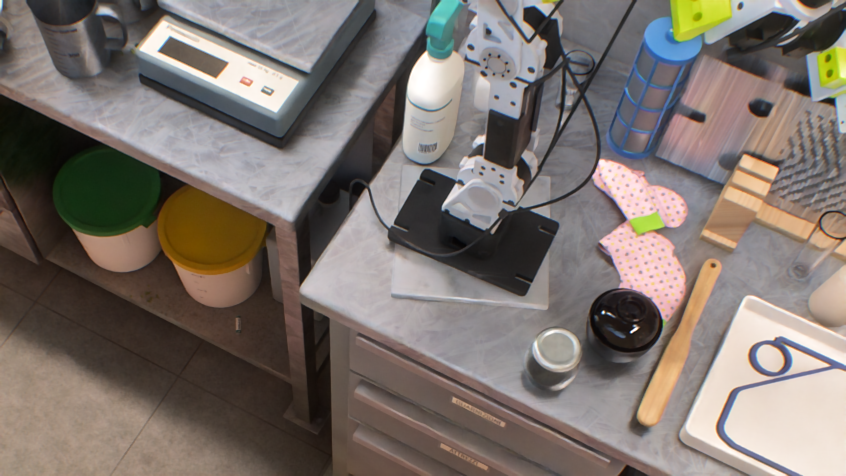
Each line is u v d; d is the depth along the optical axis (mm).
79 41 1459
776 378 1340
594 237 1431
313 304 1400
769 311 1361
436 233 1402
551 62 1058
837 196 1372
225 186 1457
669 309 1381
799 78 1288
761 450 1302
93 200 2069
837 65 905
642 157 1484
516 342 1363
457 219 1335
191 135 1490
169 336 2364
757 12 852
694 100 1358
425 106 1358
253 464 2242
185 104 1513
